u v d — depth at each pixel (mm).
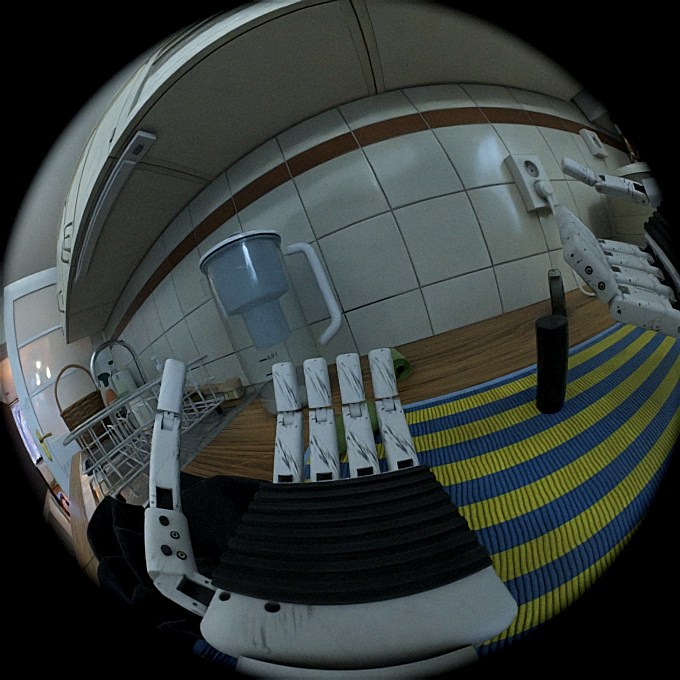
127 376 678
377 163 324
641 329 76
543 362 110
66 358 515
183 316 536
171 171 272
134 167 175
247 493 113
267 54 98
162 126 144
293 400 125
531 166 224
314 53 120
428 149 291
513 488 81
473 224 321
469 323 378
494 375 201
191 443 303
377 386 126
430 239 351
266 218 402
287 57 117
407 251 369
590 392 96
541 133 183
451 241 342
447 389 220
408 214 345
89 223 193
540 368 115
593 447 60
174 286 517
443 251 351
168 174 275
